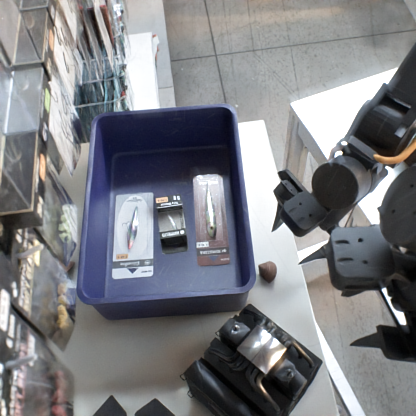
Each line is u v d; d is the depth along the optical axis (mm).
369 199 885
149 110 915
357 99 1016
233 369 620
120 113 914
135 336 797
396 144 607
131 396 747
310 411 723
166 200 909
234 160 887
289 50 2401
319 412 722
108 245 884
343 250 399
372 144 653
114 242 887
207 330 796
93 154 865
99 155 901
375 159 610
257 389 600
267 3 2606
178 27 2537
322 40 2428
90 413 737
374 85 1035
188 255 867
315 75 2300
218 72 2343
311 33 2460
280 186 743
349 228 411
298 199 658
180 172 965
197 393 714
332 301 1704
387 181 903
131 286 840
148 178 961
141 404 740
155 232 895
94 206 835
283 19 2529
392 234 364
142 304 747
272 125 2148
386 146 619
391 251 398
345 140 631
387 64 2315
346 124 982
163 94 2074
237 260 856
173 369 766
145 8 2395
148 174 967
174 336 794
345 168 595
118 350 786
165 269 854
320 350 770
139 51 1763
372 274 387
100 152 910
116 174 971
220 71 2346
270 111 2193
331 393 735
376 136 620
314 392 737
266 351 609
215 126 950
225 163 972
